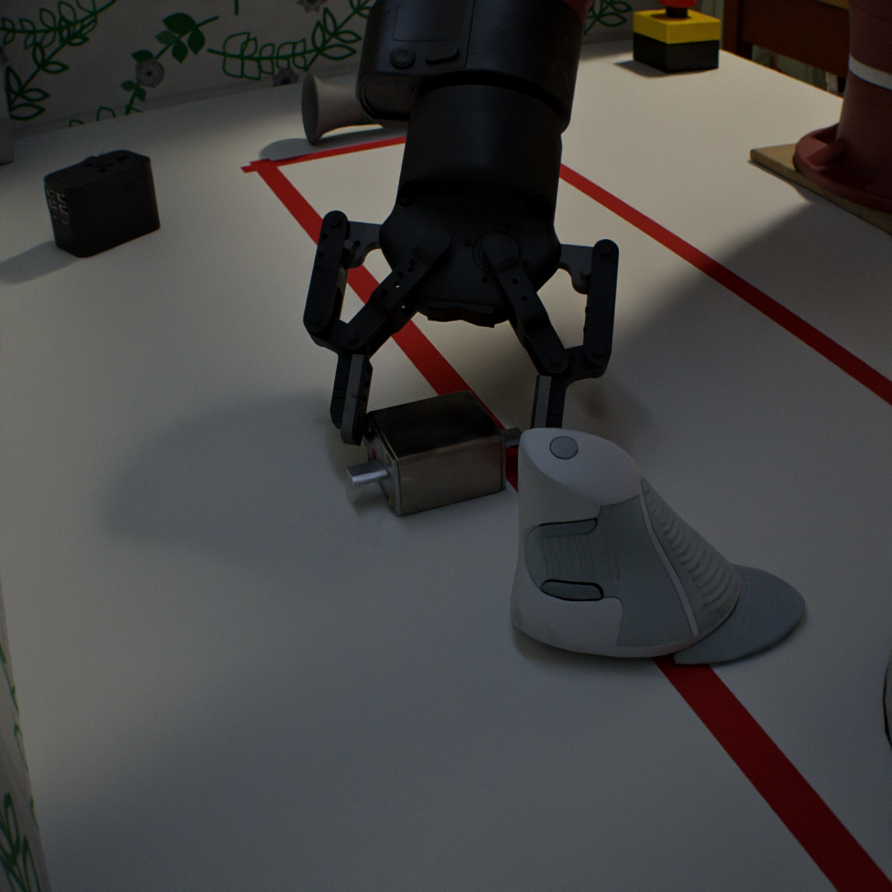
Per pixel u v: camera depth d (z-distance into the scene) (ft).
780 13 6.061
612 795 1.142
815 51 5.892
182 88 3.450
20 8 3.089
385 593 1.434
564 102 1.660
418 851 1.091
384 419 1.606
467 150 1.577
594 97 3.315
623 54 3.798
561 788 1.154
